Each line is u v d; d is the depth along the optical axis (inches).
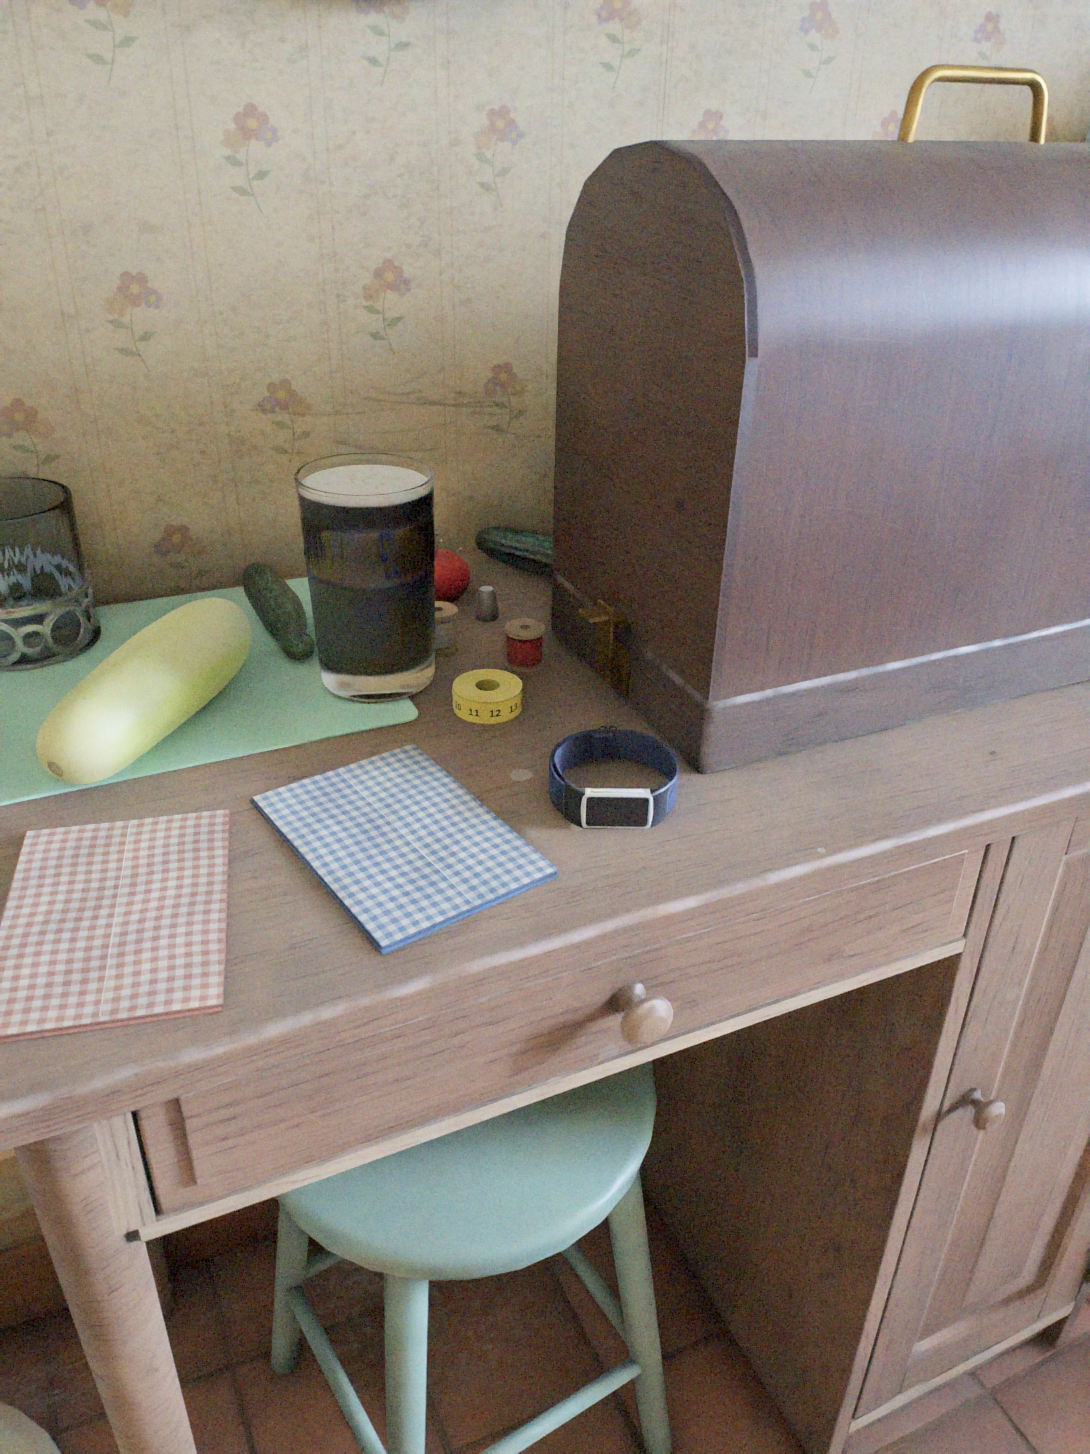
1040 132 26.16
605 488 27.11
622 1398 43.02
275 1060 18.99
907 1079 31.45
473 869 22.21
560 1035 23.11
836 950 25.86
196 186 29.54
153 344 30.84
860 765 26.12
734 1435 41.87
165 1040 18.40
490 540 35.63
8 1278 43.37
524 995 22.11
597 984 22.88
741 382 21.26
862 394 22.52
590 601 29.21
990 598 26.91
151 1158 20.07
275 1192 21.79
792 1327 40.46
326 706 27.76
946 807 24.72
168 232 29.75
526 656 29.36
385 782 24.83
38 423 30.52
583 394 27.23
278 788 24.74
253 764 25.56
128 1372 22.27
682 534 24.24
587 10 31.64
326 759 25.81
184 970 19.64
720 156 21.91
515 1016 22.27
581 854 22.89
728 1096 41.53
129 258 29.64
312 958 20.11
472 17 30.48
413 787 24.68
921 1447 41.54
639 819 23.56
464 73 31.05
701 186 21.25
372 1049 21.00
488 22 30.71
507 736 26.87
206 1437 41.31
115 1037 18.43
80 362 30.28
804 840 23.52
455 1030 21.72
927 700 27.53
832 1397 38.75
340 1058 20.75
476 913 21.24
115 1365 22.10
